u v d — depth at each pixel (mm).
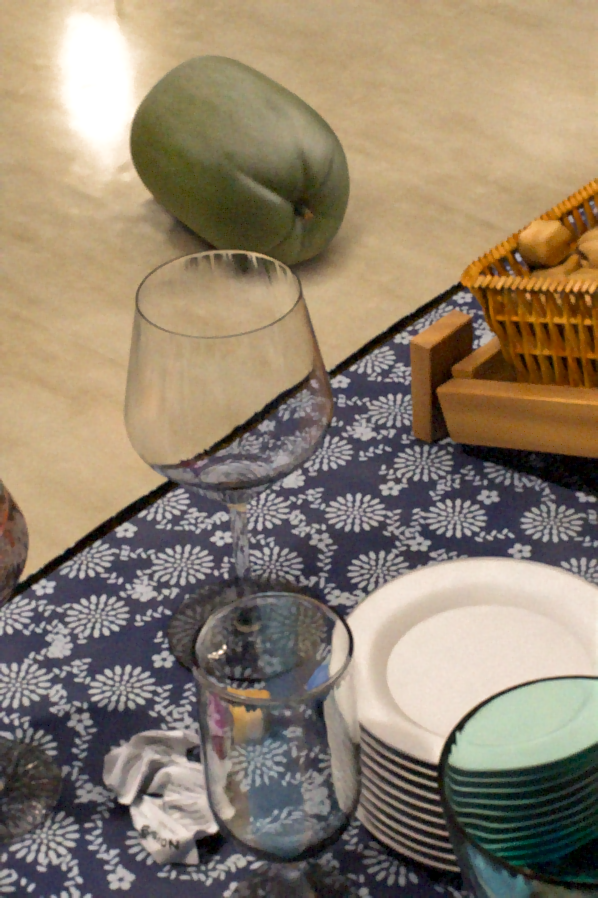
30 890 1055
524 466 1316
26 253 3199
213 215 3008
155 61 3705
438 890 1041
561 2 3809
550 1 3815
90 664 1189
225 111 3018
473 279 1268
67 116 3554
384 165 3359
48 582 1249
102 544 1275
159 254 3175
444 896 1038
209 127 3017
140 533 1282
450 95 3540
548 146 3380
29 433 2820
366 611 1079
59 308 3068
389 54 3677
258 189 2968
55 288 3113
